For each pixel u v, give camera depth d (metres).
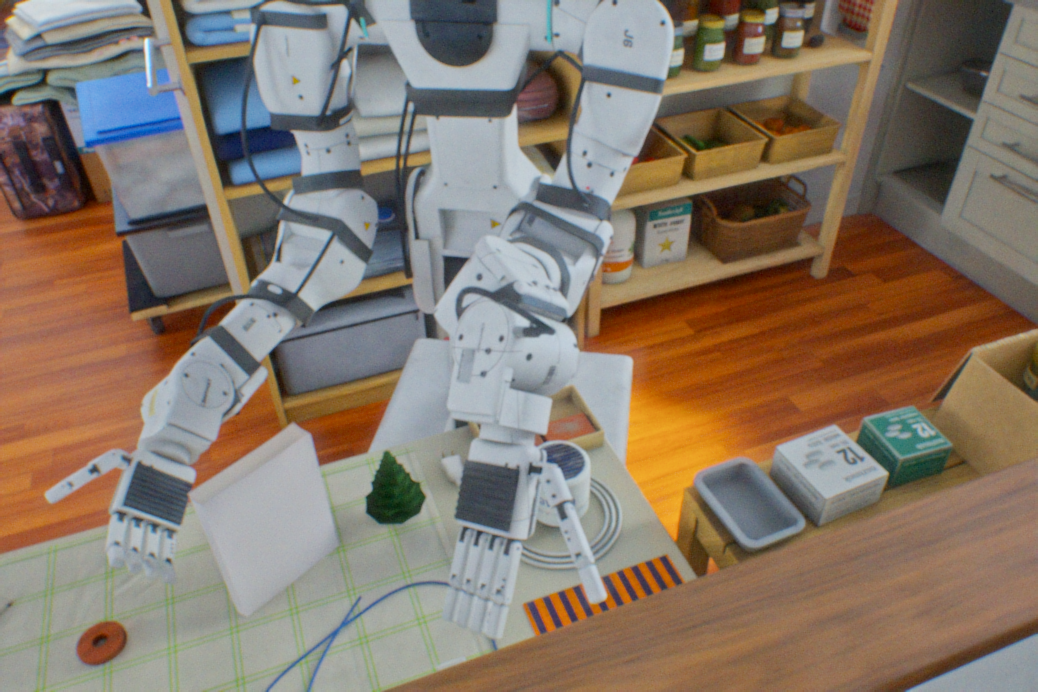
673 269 2.595
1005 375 1.060
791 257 2.642
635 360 2.431
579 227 1.035
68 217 3.171
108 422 2.257
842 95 2.740
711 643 0.493
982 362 0.988
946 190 2.877
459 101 1.098
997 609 0.508
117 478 2.092
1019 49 2.305
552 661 0.485
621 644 0.493
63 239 3.040
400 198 1.209
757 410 2.252
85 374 2.421
